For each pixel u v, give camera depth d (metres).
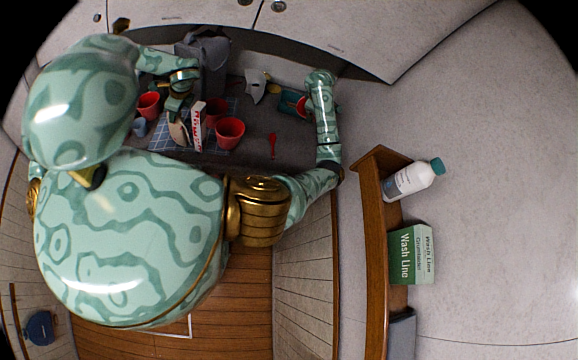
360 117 0.661
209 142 0.664
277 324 1.339
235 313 1.375
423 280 0.312
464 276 0.292
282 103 0.845
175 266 0.179
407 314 0.382
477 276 0.264
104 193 0.147
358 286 0.611
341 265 0.718
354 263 0.647
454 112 0.307
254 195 0.265
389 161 0.433
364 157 0.434
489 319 0.215
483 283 0.248
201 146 0.602
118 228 0.148
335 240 0.743
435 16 0.193
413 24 0.248
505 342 0.163
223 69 0.544
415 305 0.396
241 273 1.471
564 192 0.089
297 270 1.076
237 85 0.775
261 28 0.315
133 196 0.164
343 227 0.731
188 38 0.340
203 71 0.469
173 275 0.178
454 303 0.300
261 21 0.293
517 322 0.155
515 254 0.192
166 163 0.192
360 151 0.660
